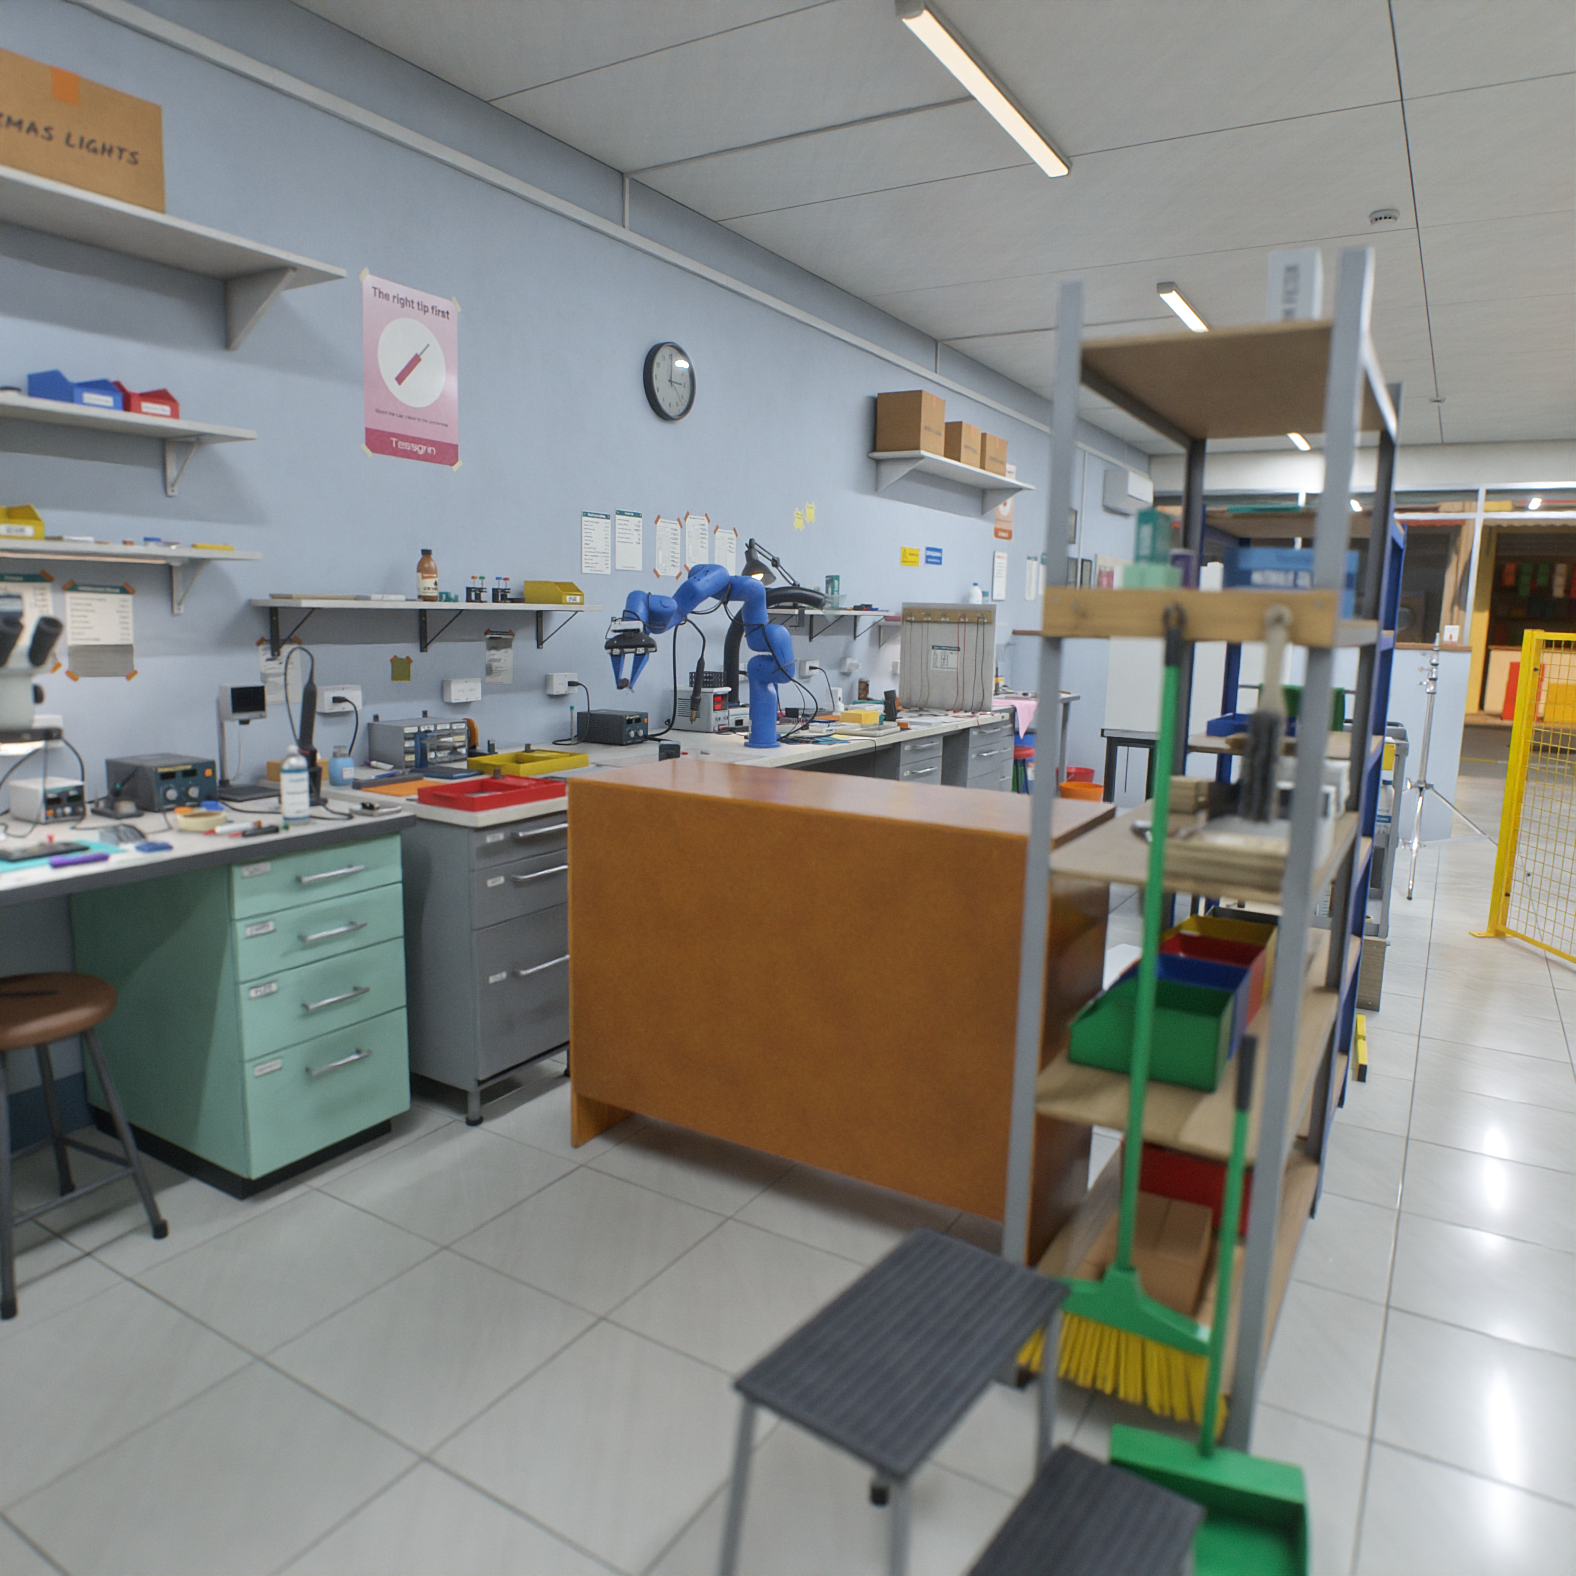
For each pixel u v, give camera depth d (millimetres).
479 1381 1802
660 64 3069
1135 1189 1617
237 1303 1980
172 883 2282
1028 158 3654
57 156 2095
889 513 5890
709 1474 1619
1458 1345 1940
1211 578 4302
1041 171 3758
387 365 3130
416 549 3287
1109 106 3254
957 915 2033
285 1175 2406
